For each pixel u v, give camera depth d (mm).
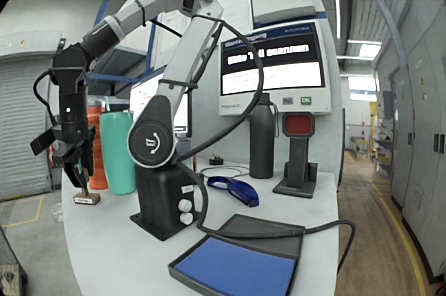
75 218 180
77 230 153
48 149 1838
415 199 810
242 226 216
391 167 2345
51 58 1471
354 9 2340
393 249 744
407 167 1214
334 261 124
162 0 177
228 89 601
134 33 1200
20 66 854
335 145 464
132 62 1089
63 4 1131
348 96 7166
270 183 410
